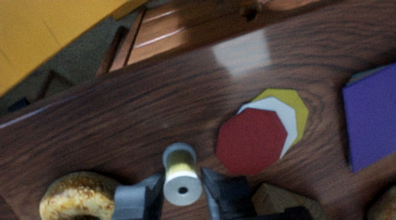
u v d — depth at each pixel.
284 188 0.290
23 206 0.262
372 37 0.232
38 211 0.267
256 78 0.235
